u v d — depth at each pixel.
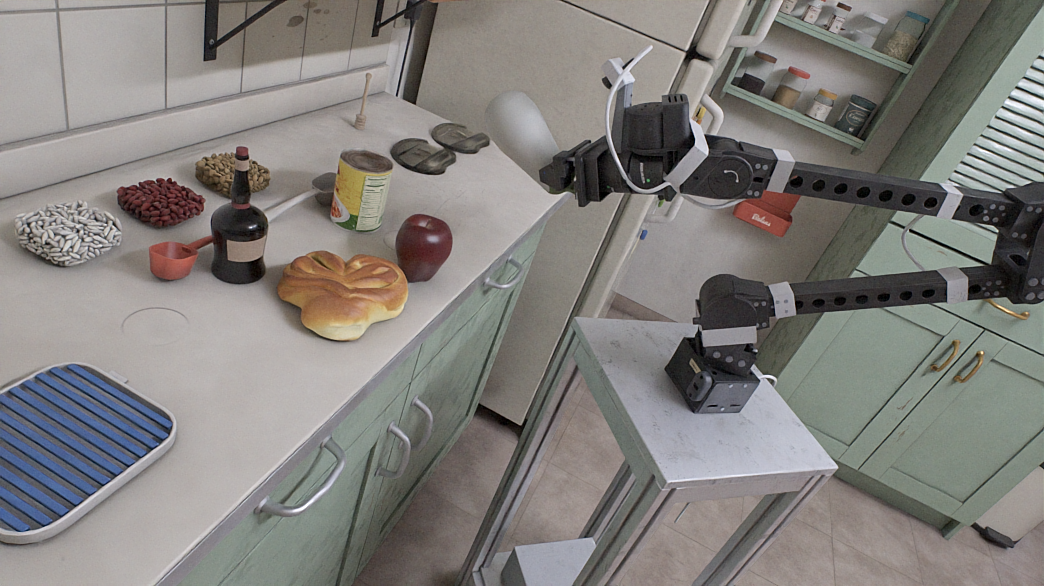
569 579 1.291
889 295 0.852
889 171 2.002
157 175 0.881
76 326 0.624
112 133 0.836
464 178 1.193
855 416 2.077
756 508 1.002
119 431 0.543
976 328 1.817
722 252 2.457
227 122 1.024
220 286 0.738
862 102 1.986
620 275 1.759
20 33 0.685
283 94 1.120
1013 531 2.201
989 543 2.222
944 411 1.963
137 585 0.453
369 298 0.741
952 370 1.893
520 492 1.223
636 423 0.854
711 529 1.866
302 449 0.603
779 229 2.242
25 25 0.686
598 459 1.954
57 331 0.611
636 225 1.466
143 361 0.615
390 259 0.895
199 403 0.597
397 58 1.458
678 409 0.908
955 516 2.094
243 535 0.654
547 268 1.599
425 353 0.988
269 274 0.784
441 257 0.836
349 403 0.666
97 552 0.462
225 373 0.636
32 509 0.456
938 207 0.756
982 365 1.855
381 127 1.266
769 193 2.294
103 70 0.795
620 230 1.484
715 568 1.077
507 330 1.729
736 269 2.466
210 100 0.992
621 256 1.513
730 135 2.260
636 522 0.834
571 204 1.500
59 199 0.773
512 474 1.197
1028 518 2.161
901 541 2.085
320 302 0.713
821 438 2.147
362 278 0.755
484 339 1.435
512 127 0.815
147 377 0.602
